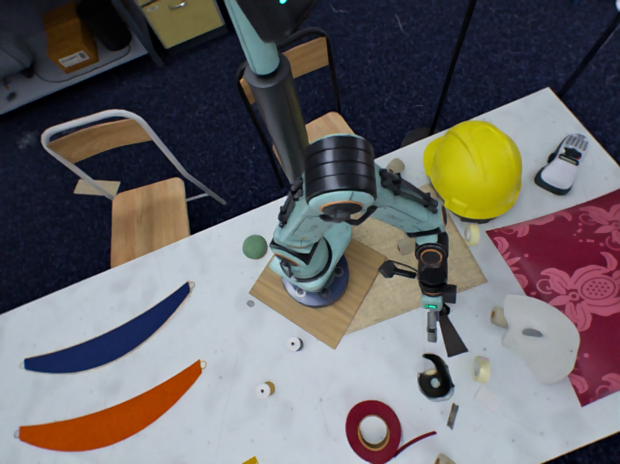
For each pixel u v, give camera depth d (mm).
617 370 646
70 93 2416
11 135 2355
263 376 815
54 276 1903
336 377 790
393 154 975
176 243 978
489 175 749
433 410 738
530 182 885
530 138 929
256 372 821
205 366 840
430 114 1909
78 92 2407
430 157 899
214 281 920
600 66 1856
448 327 786
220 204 1907
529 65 1926
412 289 833
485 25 2074
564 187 842
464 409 730
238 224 970
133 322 908
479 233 859
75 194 2087
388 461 687
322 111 2029
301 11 255
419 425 732
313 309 836
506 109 972
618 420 684
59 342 924
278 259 637
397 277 849
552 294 710
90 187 2084
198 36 2346
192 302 908
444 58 2033
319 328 818
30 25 2414
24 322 962
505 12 2087
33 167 2218
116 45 2219
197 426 798
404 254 844
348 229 701
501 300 796
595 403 700
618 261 691
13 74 2335
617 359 648
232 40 2360
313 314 832
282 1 243
